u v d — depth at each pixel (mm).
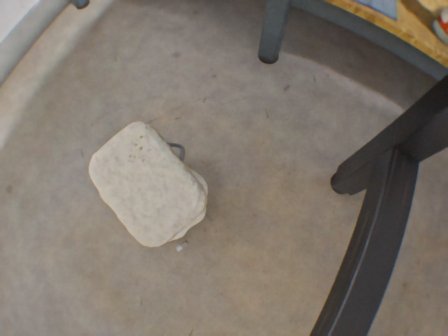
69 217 464
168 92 543
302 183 490
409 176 264
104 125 521
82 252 446
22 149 505
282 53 578
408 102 551
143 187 320
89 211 469
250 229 465
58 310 409
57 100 541
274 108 535
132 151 324
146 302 424
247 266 447
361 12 343
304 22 613
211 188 486
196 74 557
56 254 442
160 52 576
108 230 460
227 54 574
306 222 469
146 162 323
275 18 439
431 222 467
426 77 579
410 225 466
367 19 349
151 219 313
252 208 476
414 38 327
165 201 318
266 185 489
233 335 410
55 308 410
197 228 465
